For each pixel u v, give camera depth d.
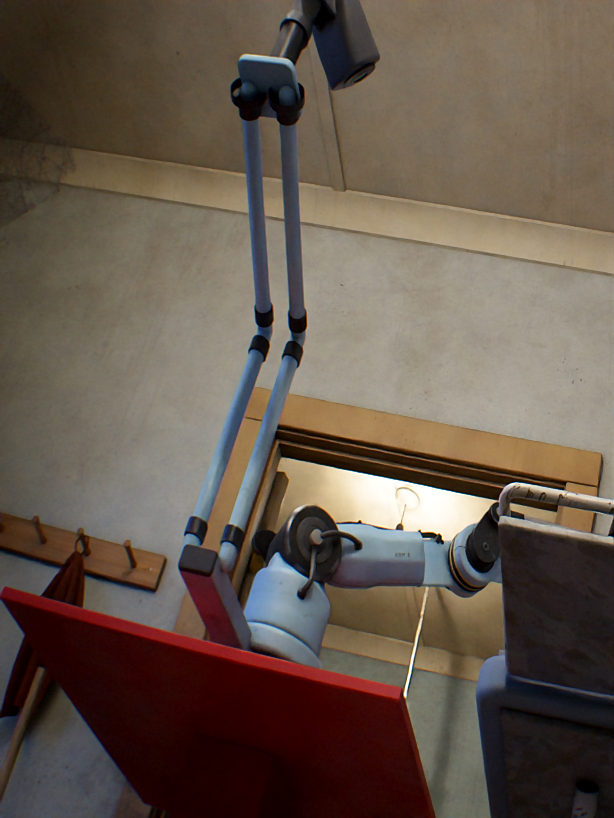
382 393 2.949
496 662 0.808
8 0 2.995
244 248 3.232
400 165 3.167
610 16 2.711
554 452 2.835
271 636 1.130
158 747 1.140
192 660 0.955
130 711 1.083
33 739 2.364
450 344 3.048
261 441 1.107
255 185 1.078
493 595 4.728
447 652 5.162
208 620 1.077
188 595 2.572
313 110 3.085
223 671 0.956
